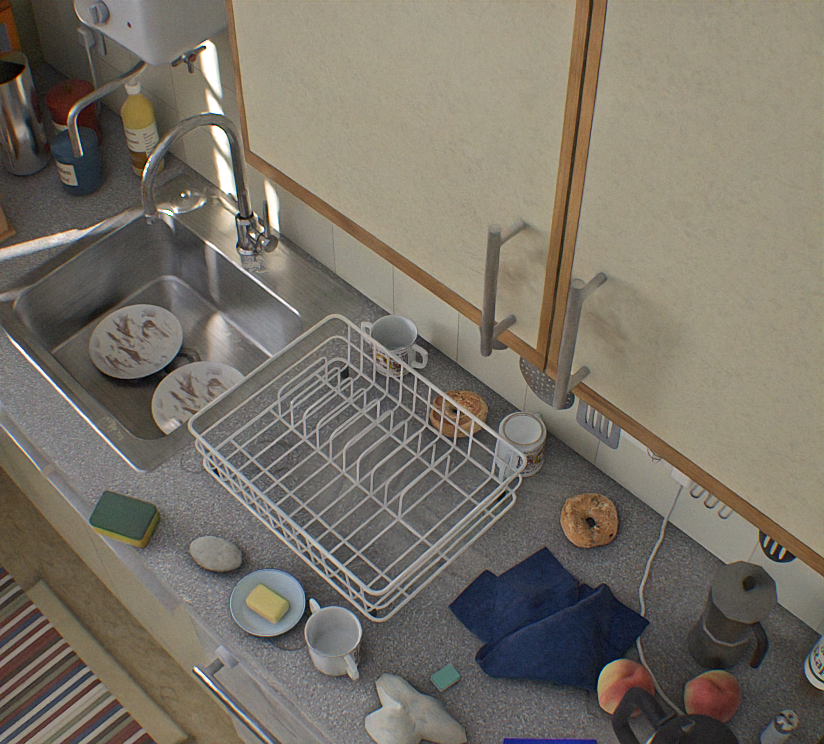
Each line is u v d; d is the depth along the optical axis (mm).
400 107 1031
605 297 975
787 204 758
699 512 1637
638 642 1573
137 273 2219
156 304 2223
